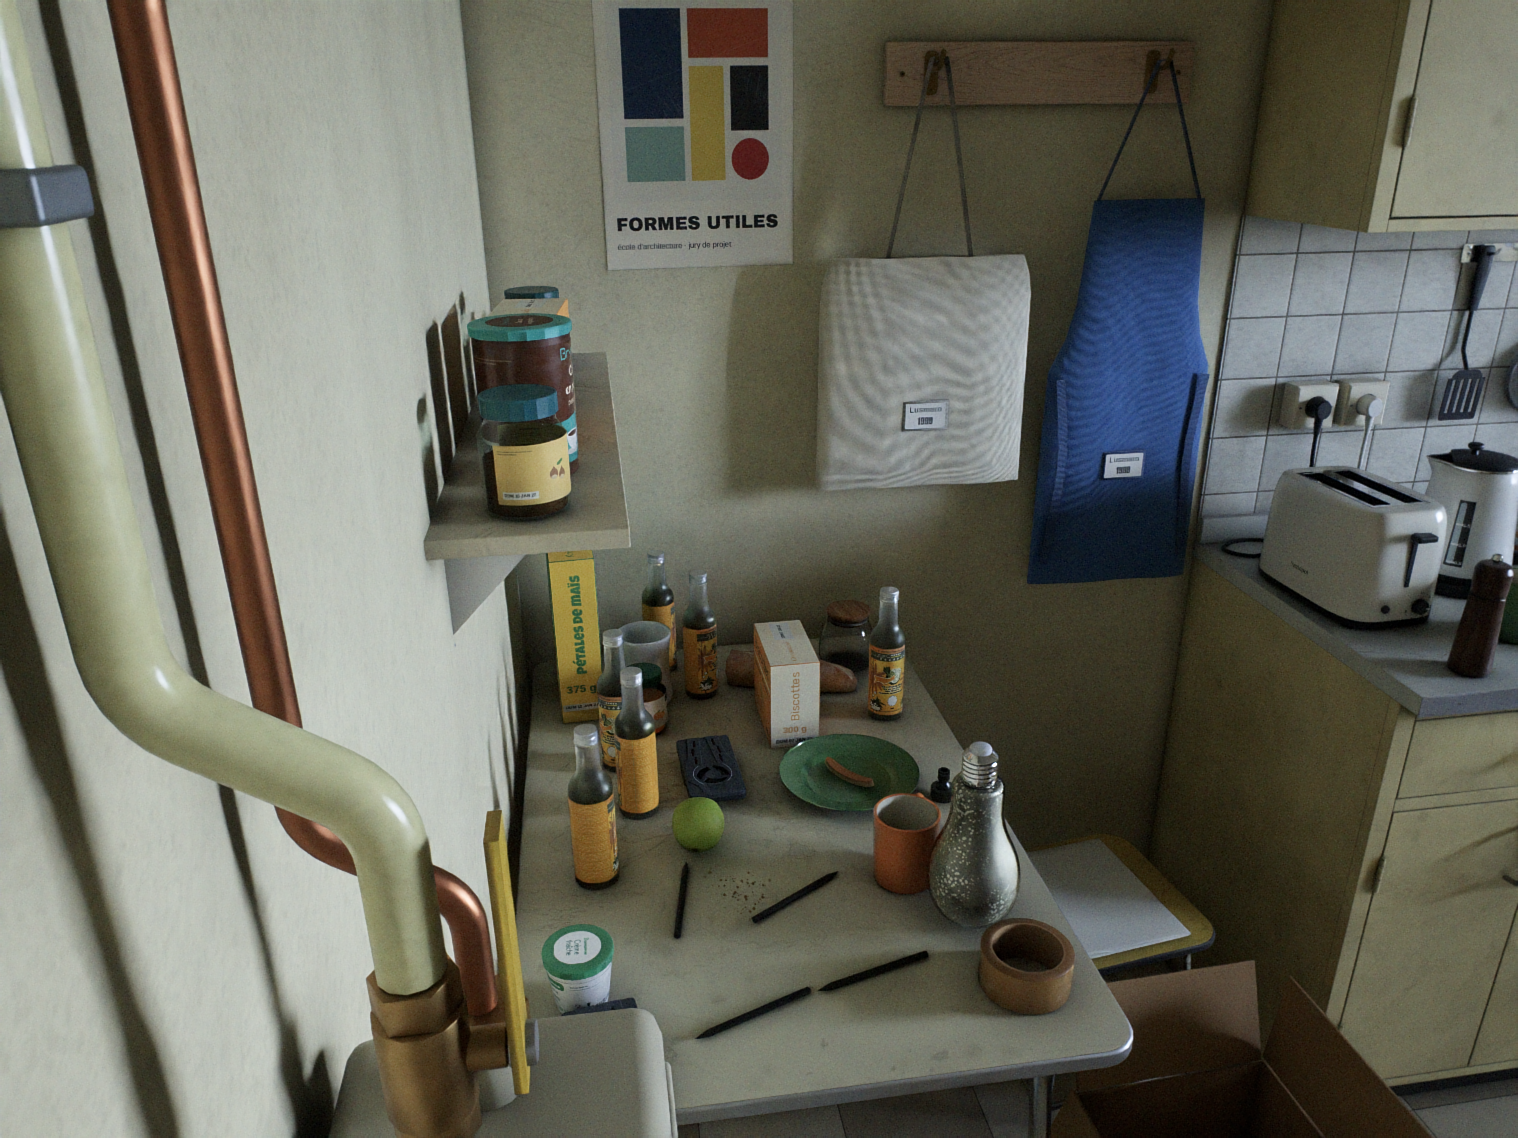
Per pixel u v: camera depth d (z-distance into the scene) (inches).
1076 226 72.28
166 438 15.64
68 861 12.06
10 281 9.67
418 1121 13.73
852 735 65.72
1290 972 73.98
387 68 36.45
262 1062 17.82
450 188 51.93
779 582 78.72
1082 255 73.07
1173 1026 62.77
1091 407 74.03
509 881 13.54
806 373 73.30
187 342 14.25
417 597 35.43
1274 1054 62.69
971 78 67.19
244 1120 16.82
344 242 28.16
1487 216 63.06
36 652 11.69
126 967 13.26
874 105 67.62
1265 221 73.87
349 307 28.24
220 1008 16.18
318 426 24.28
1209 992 63.14
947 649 82.84
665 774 63.36
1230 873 80.59
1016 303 71.02
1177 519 78.29
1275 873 74.97
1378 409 77.47
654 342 71.04
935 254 71.60
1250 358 77.44
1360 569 66.67
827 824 58.71
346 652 25.44
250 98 20.79
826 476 73.42
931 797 60.76
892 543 78.89
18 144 9.42
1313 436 78.08
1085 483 76.13
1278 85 68.83
